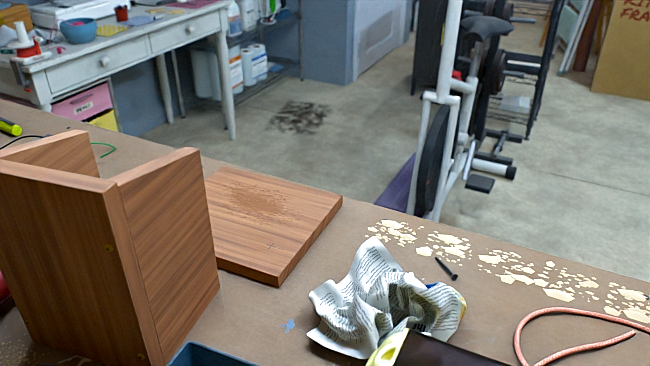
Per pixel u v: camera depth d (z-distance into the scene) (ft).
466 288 1.803
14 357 1.547
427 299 1.495
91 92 6.589
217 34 8.226
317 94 11.088
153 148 2.709
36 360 1.538
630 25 10.258
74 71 5.943
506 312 1.704
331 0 10.652
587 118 10.021
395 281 1.578
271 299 1.762
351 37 11.092
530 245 6.660
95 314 1.400
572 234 6.853
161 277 1.425
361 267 1.779
